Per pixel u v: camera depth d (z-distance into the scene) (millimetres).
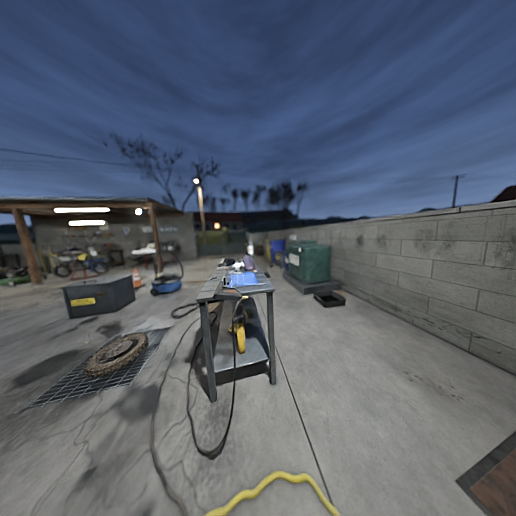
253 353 940
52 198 3155
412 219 1333
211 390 810
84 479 577
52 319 1852
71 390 933
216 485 547
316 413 749
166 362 1109
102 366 1029
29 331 1614
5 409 843
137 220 5965
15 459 642
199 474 575
